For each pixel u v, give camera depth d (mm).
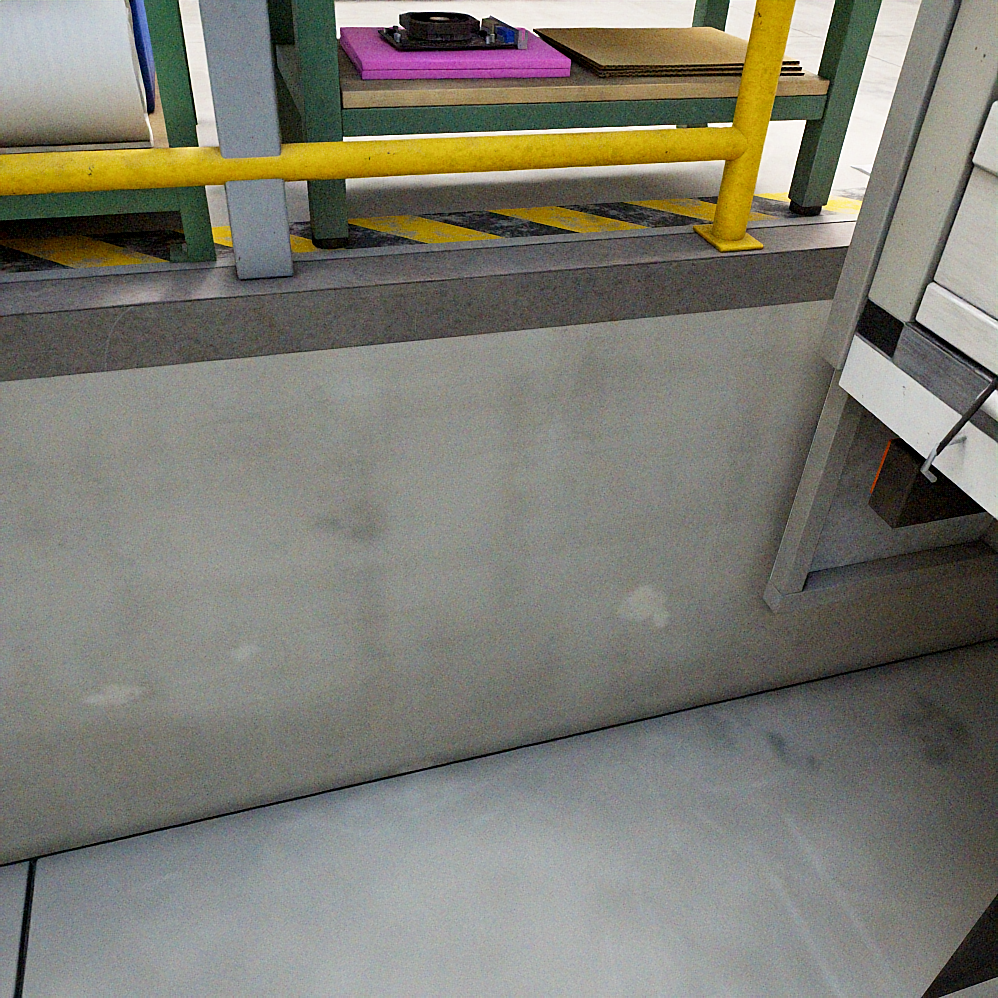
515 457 1192
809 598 1386
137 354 952
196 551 1129
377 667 1357
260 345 987
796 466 1367
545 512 1268
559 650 1463
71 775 1301
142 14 1157
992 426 878
